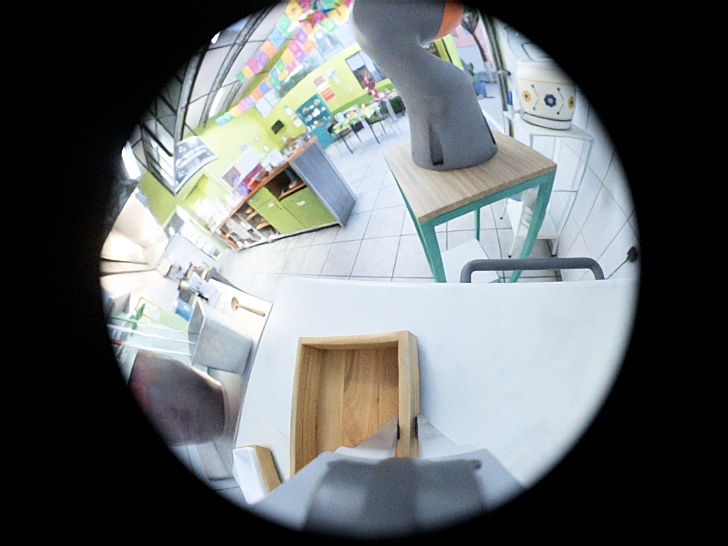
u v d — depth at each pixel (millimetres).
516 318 147
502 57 488
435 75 184
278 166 1363
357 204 2084
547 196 257
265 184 1619
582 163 314
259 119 4913
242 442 194
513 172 241
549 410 74
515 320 147
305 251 2092
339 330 253
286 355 274
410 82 213
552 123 276
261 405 234
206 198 4903
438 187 314
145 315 569
